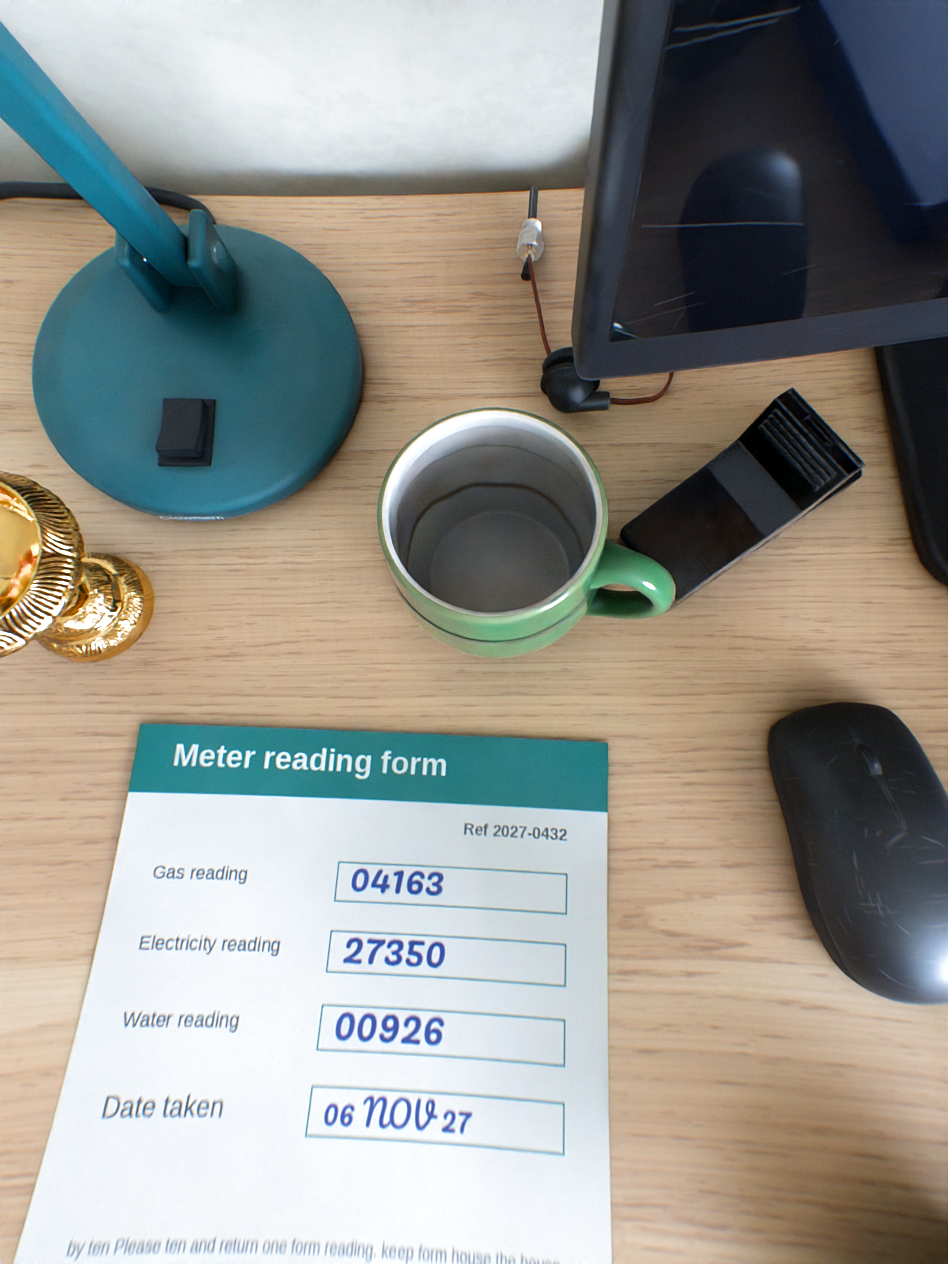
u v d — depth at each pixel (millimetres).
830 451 250
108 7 309
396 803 287
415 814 286
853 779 255
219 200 363
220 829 289
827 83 132
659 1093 262
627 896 277
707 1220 254
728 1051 264
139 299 327
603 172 145
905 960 240
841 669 294
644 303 177
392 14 304
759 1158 257
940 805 251
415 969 274
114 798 296
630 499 316
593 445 323
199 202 352
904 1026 264
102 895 287
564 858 280
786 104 134
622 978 270
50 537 243
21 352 347
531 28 309
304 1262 256
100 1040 275
